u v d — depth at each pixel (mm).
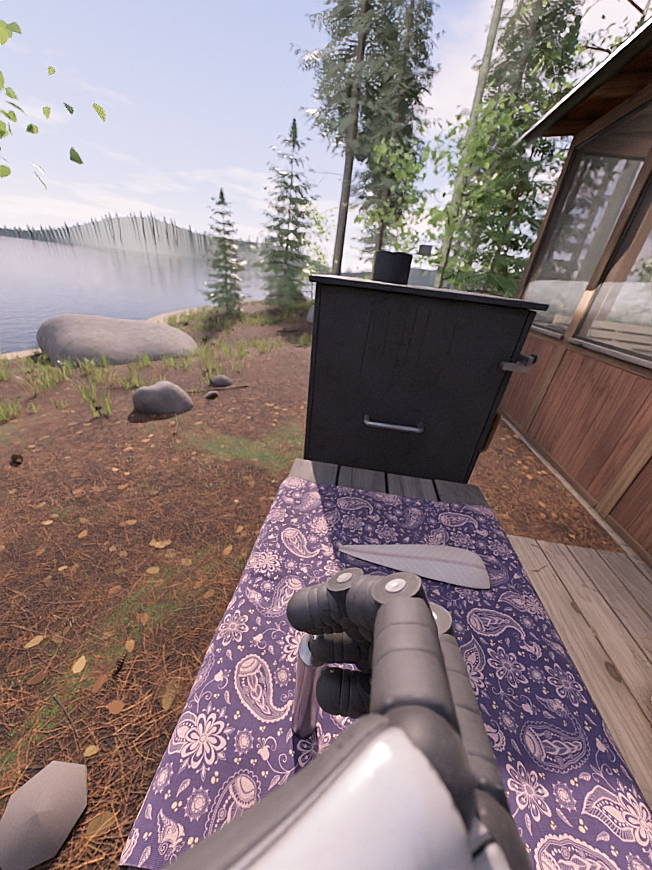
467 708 90
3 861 541
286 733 262
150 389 2158
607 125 2022
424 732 60
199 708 268
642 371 1524
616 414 1643
